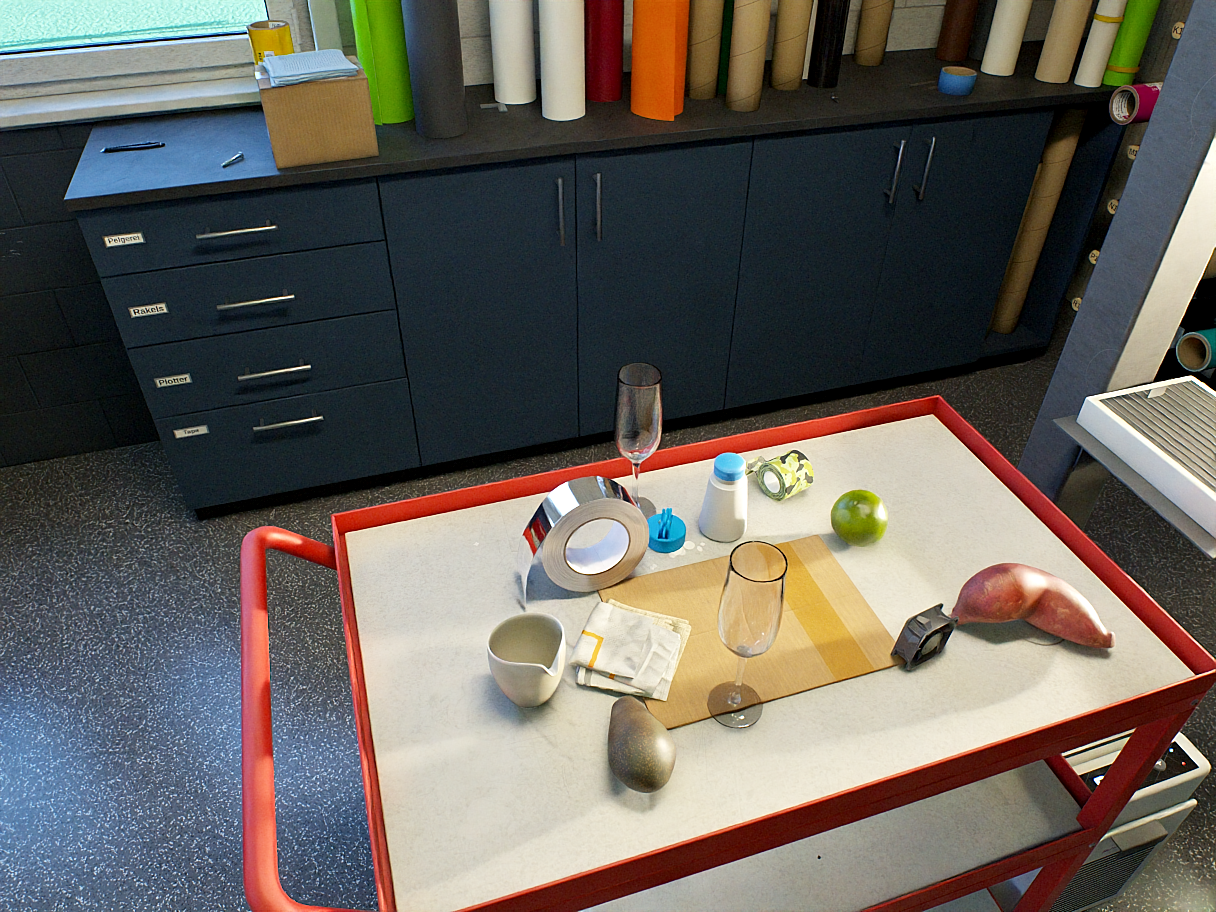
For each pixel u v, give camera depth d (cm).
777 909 108.1
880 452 127.1
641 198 218.0
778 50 228.9
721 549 111.6
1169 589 225.1
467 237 210.2
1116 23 230.6
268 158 193.3
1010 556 110.9
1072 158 272.4
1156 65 287.0
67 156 215.7
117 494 250.8
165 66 216.9
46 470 258.8
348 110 186.4
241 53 220.5
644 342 244.9
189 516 243.9
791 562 109.2
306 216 195.4
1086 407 127.3
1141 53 237.6
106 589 222.6
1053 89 238.5
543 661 95.5
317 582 225.2
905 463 125.2
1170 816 138.3
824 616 102.5
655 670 94.9
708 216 226.9
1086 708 93.3
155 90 217.6
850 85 238.2
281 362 214.9
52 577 225.5
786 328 257.4
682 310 242.2
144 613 216.6
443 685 95.2
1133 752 105.3
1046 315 295.6
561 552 100.6
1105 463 122.3
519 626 93.6
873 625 101.5
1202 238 116.7
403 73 206.4
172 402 212.3
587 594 105.6
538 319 230.0
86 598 220.1
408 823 83.0
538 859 80.4
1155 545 237.6
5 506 246.4
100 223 182.9
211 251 193.6
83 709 194.7
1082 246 276.8
